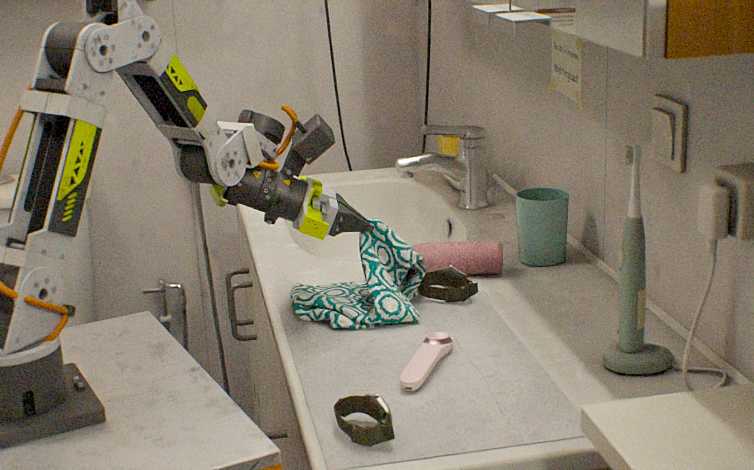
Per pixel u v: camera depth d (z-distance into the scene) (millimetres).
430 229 2072
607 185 1576
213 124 1327
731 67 1194
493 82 2083
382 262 1488
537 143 1864
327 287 1554
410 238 2133
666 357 1266
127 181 2569
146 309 2670
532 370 1284
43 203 1199
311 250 2100
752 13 1005
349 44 2578
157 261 2640
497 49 2036
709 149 1262
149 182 2580
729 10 1000
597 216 1626
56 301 1160
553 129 1778
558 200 1598
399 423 1171
